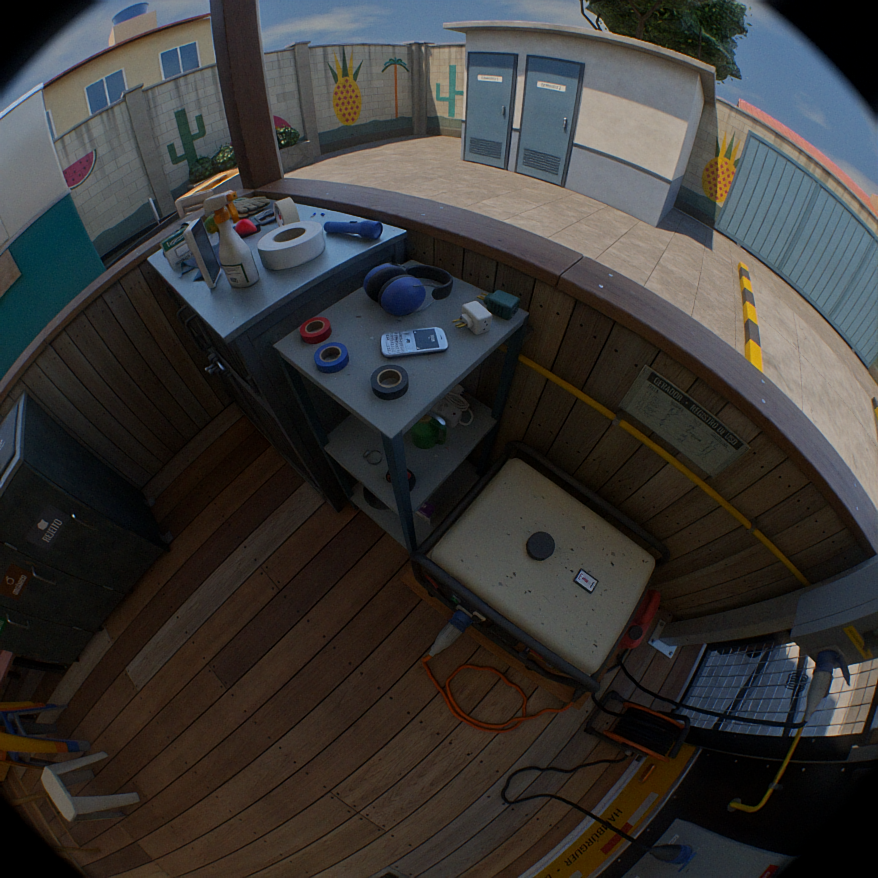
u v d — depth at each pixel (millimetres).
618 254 2696
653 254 2826
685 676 954
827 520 385
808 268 2773
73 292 1595
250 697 962
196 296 626
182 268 716
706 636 800
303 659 1070
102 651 924
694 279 2642
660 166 2647
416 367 592
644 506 881
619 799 655
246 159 918
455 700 1005
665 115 2023
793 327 2652
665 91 1736
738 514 588
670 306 576
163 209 3621
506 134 3639
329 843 616
